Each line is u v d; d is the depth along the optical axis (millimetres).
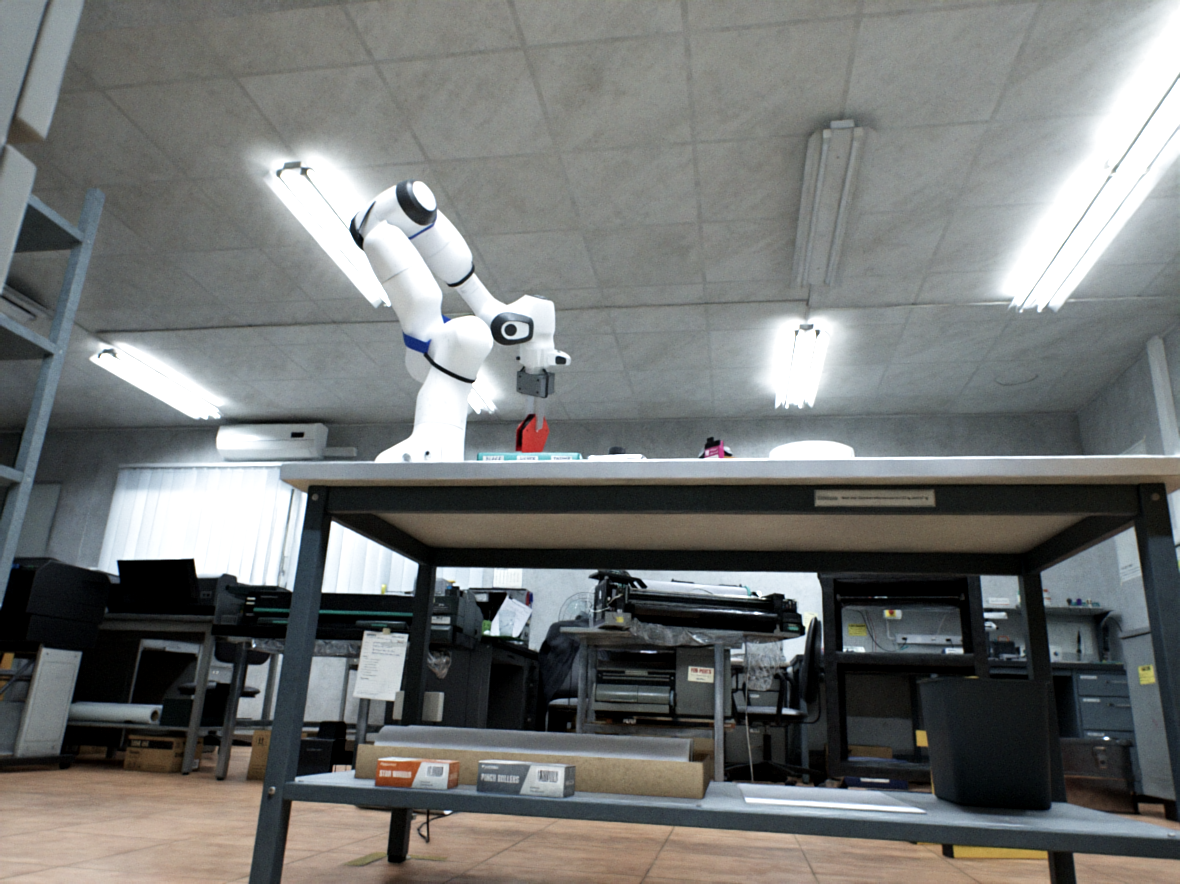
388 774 1442
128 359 5853
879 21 2888
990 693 1613
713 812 1315
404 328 1816
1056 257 4065
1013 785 1569
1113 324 4922
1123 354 5302
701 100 3295
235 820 2516
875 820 1274
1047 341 5175
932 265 4386
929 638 5934
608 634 3724
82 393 6836
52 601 3844
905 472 1384
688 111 3358
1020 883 2043
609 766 1508
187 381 6475
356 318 5292
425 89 3304
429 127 3520
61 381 6593
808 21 2900
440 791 1403
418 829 2462
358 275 4599
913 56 3031
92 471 7581
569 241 4321
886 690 5918
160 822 2410
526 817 2898
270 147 3693
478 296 2123
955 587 4073
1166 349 4978
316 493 1599
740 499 1465
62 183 4024
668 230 4184
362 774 1578
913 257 4322
